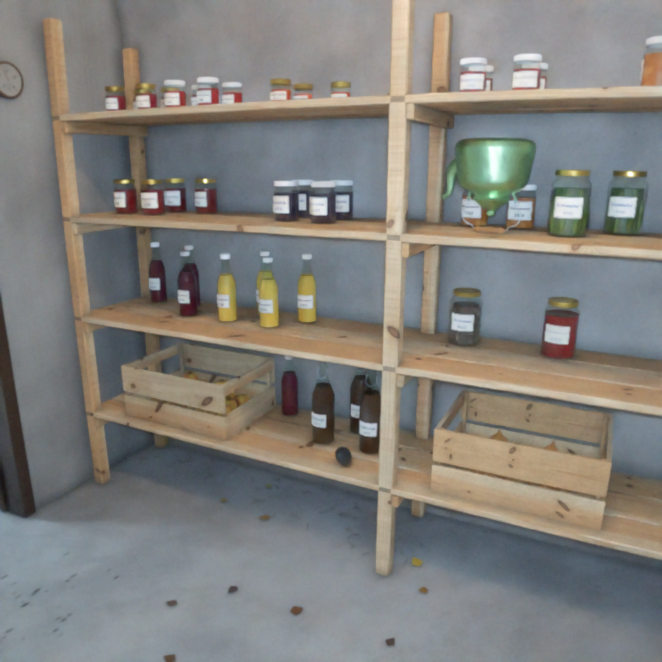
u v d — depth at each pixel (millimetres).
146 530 2013
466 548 1924
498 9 1614
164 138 2230
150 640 1538
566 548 1918
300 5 1859
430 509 2121
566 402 1808
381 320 2018
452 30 1682
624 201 1472
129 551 1901
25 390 2019
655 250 1248
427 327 1898
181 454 2549
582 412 1750
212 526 2041
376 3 1757
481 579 1777
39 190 1970
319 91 1909
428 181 1777
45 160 1975
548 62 1593
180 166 2230
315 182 1711
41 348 2059
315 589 1737
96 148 2165
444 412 2000
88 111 2109
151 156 2279
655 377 1510
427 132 1789
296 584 1757
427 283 1861
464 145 1425
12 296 1929
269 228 1660
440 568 1828
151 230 2373
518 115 1663
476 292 1734
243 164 2105
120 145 2269
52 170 2006
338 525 2051
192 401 2010
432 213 1797
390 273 1532
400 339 1590
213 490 2268
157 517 2089
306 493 2252
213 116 1818
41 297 2033
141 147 2258
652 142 1532
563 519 1526
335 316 2095
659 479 1739
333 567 1834
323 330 1934
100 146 2181
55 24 1842
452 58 1702
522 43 1610
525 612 1640
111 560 1855
